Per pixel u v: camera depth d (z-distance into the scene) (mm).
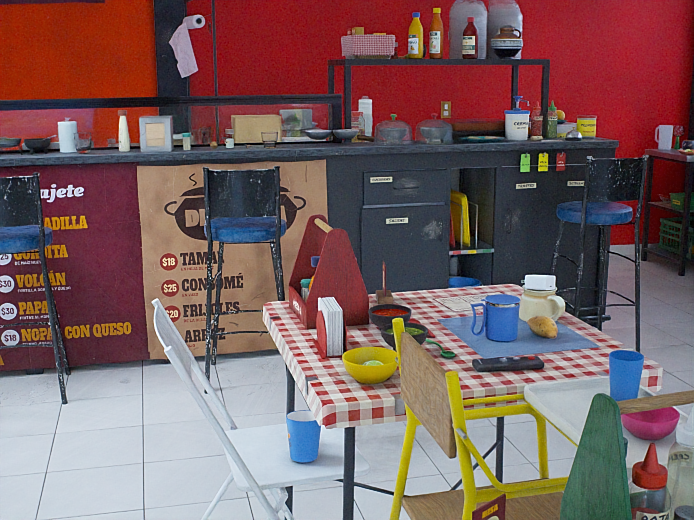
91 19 5422
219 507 2777
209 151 3919
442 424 1370
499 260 4425
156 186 3915
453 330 2198
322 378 1871
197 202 3973
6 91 5432
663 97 6174
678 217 6165
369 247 4215
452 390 1301
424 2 5744
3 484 2922
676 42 6098
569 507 1173
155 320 2065
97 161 3809
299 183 4070
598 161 3895
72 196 3833
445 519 1590
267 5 5582
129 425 3414
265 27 5611
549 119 4463
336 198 4137
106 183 3858
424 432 3341
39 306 3902
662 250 6095
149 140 3916
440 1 5759
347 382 1846
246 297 4126
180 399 3681
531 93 6005
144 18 5474
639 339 4159
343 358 1841
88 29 5432
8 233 3512
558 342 2099
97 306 3965
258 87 5689
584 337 2135
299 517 2714
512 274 4459
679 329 4605
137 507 2775
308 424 2072
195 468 3049
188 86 4784
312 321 2213
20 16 5347
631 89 6120
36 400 3668
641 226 6371
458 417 1311
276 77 5694
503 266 4438
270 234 3667
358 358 1908
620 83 6097
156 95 5593
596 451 1099
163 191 3927
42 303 3902
